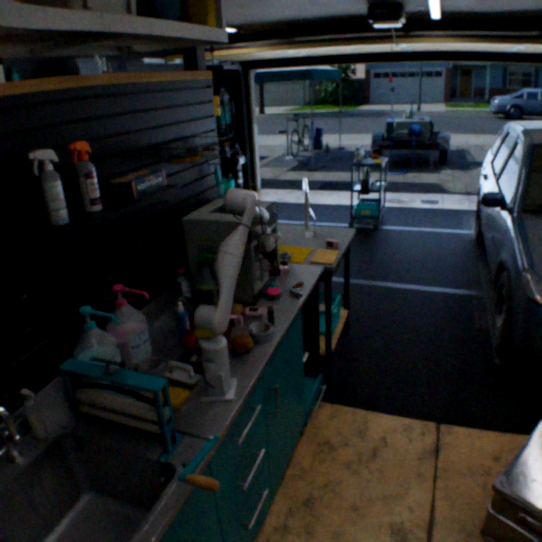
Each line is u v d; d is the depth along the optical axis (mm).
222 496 1462
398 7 3430
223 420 1437
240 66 7455
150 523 1085
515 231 3024
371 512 2053
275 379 1906
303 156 11366
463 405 2699
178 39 2091
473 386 2859
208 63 6420
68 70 4207
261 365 1704
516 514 1685
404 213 6512
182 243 2262
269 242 1898
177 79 2067
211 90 2408
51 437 1379
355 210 5941
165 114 2024
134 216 1878
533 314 2494
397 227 5934
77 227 1327
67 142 1491
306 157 11651
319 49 5428
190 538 1255
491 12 3769
